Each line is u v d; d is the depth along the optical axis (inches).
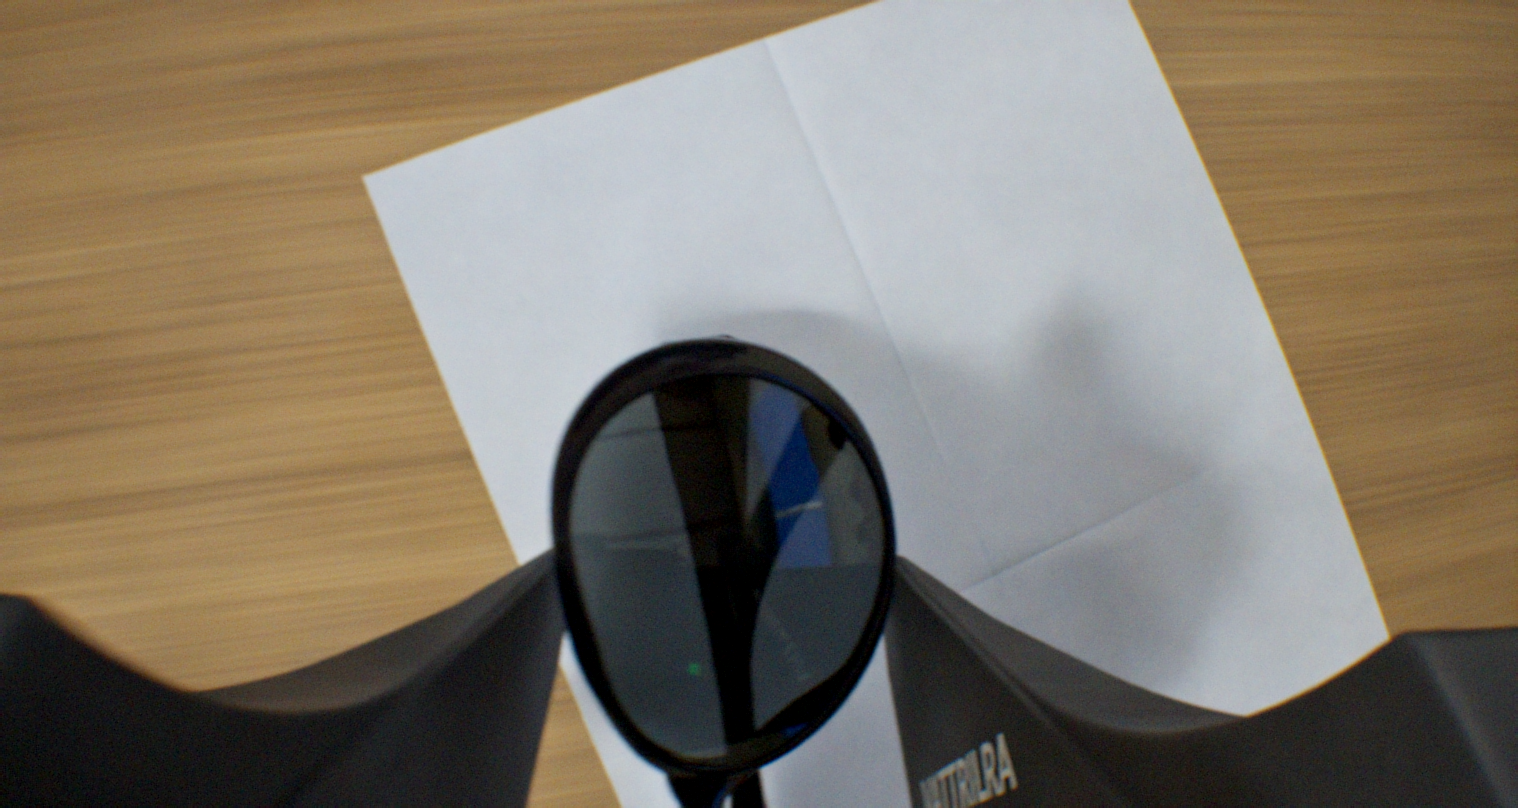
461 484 8.15
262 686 3.01
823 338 8.81
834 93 9.07
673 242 8.66
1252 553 9.37
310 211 8.15
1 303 7.60
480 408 8.23
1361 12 10.33
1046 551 8.99
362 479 8.01
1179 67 9.78
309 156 8.19
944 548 8.82
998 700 3.61
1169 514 9.25
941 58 9.30
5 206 7.68
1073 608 8.98
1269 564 9.39
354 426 8.04
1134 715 2.96
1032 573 8.94
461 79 8.48
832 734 8.48
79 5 7.94
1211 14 9.93
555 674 5.57
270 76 8.19
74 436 7.62
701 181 8.76
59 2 7.91
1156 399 9.34
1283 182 9.87
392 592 7.97
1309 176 9.94
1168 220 9.56
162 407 7.78
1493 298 10.27
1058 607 8.96
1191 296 9.52
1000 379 9.07
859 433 5.62
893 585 5.55
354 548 7.95
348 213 8.20
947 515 8.85
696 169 8.76
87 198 7.81
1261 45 10.01
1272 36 10.05
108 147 7.88
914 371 8.93
